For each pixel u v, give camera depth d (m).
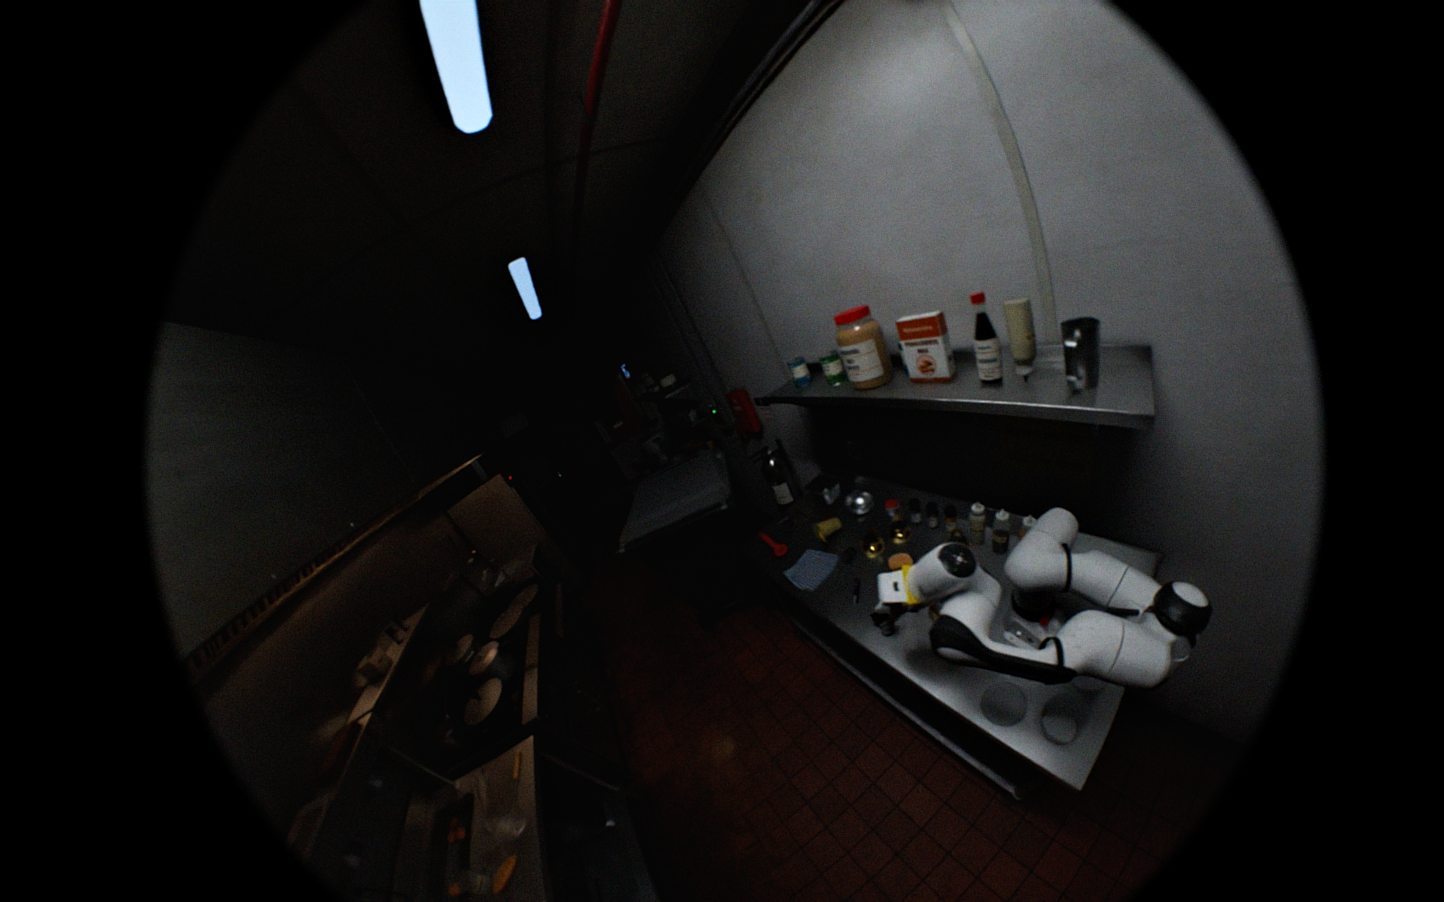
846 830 0.909
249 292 0.352
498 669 1.319
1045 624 0.578
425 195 0.654
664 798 1.299
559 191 1.117
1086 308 0.480
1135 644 0.253
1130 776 0.474
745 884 0.812
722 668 2.012
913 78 0.442
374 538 1.534
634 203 1.602
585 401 5.833
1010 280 0.602
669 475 2.365
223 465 0.212
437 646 1.474
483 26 0.275
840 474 1.740
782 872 0.825
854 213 0.838
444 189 0.690
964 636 0.409
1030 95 0.303
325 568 0.949
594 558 4.261
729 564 2.112
